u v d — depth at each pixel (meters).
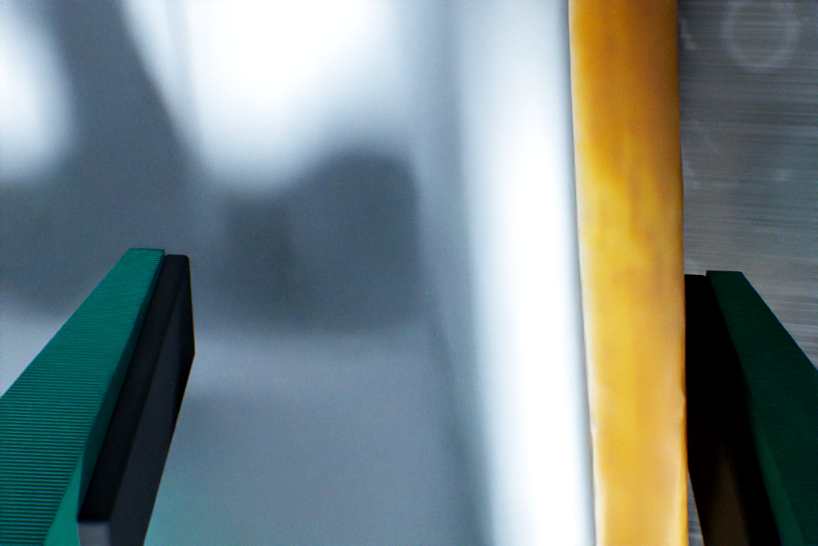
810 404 0.098
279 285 0.121
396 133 0.113
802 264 0.130
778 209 0.128
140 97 0.120
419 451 0.112
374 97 0.113
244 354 0.123
